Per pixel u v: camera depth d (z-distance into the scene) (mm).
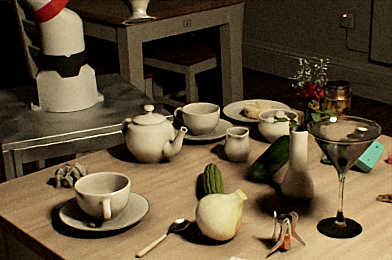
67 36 1703
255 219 1223
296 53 4540
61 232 1198
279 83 4550
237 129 1473
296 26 4497
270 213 1242
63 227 1214
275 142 1422
